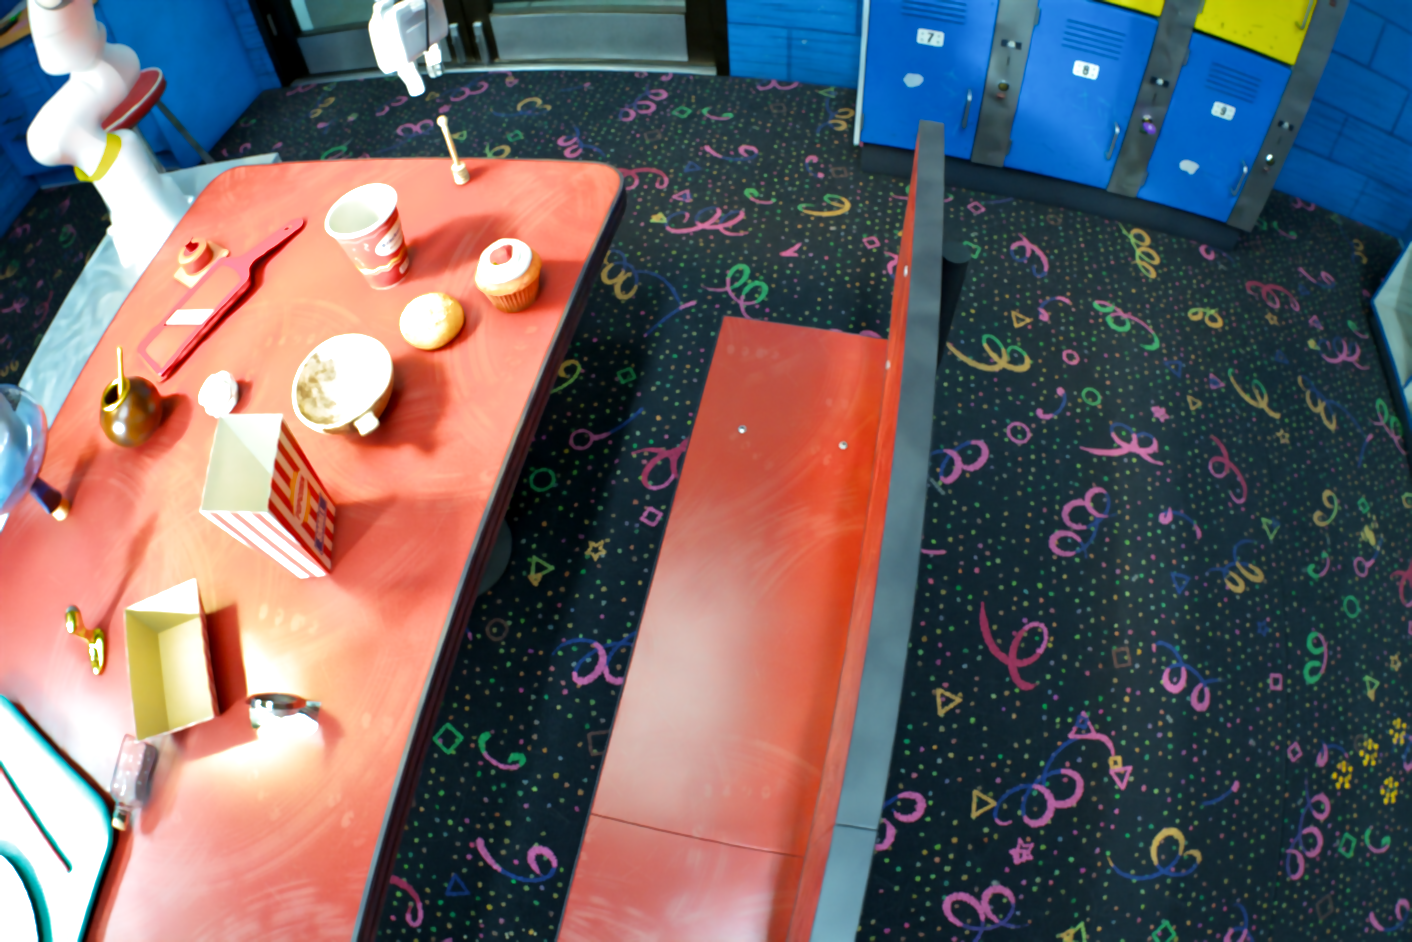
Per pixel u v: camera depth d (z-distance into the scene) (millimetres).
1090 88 1616
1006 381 1708
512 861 1255
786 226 1978
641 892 832
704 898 826
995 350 1753
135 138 1018
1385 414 1611
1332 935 998
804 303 1843
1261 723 1267
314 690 674
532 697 1411
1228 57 1388
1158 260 1893
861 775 509
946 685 1381
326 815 613
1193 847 1165
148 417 794
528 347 862
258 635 703
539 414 854
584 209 973
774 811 875
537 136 2246
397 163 1063
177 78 2154
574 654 1450
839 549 1040
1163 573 1454
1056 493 1562
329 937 554
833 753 681
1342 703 1255
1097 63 1549
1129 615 1416
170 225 1154
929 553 1514
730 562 1040
